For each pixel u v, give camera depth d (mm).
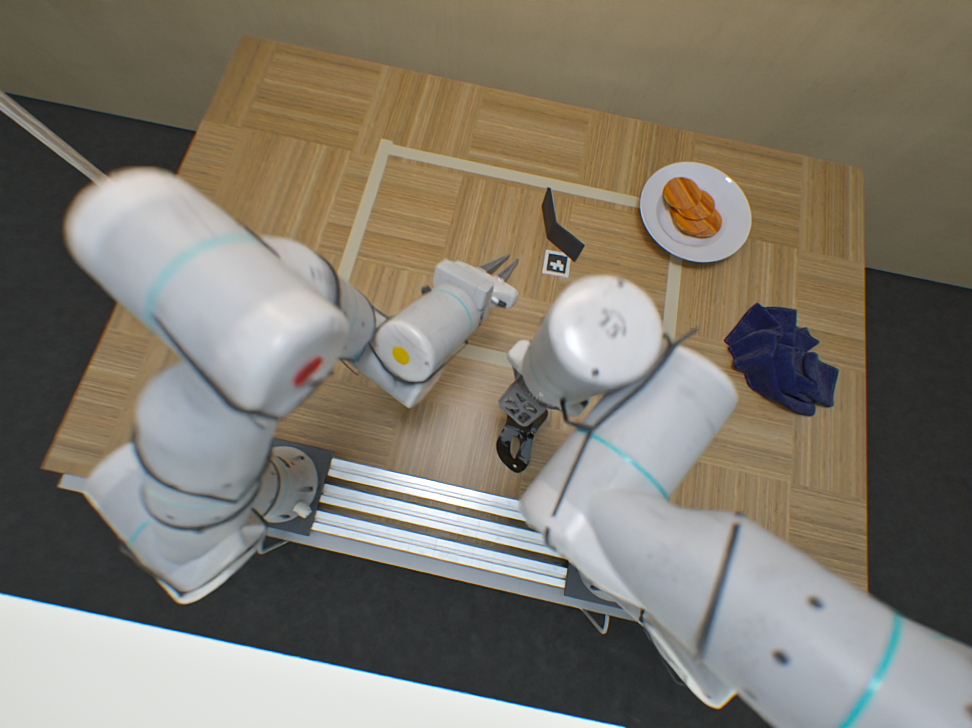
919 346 1947
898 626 243
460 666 1563
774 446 1017
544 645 1591
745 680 260
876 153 1427
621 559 312
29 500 1638
